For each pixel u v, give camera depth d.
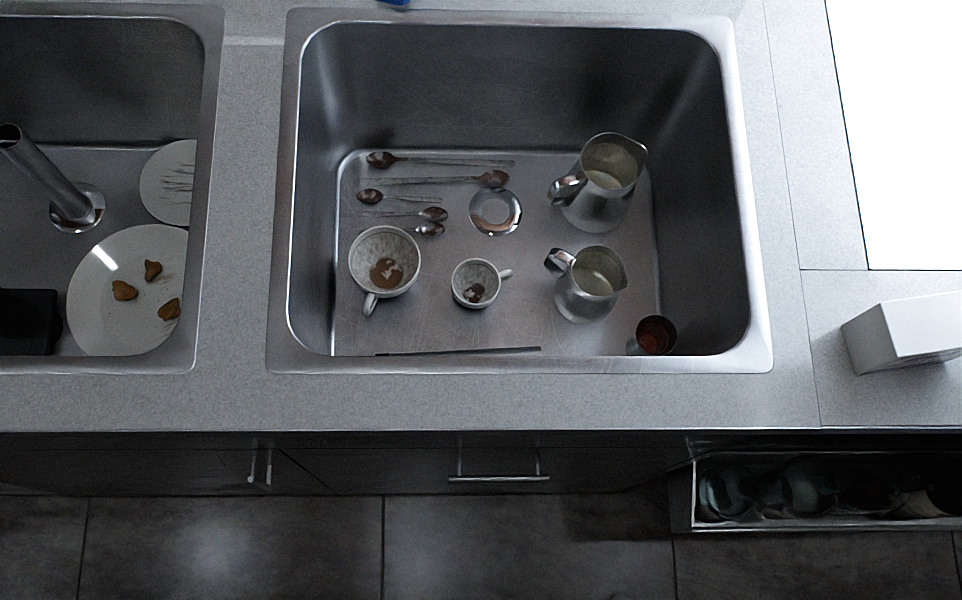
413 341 0.995
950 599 1.663
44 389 0.709
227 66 0.809
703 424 0.726
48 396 0.707
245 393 0.716
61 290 0.994
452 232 1.039
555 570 1.645
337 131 0.999
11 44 0.858
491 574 1.638
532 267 1.030
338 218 1.037
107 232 1.018
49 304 0.963
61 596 1.590
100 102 0.961
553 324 1.009
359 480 1.323
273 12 0.830
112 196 1.032
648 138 1.033
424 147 1.066
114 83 0.926
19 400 0.705
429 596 1.620
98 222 1.021
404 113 0.991
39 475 1.201
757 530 1.245
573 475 1.283
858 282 0.772
